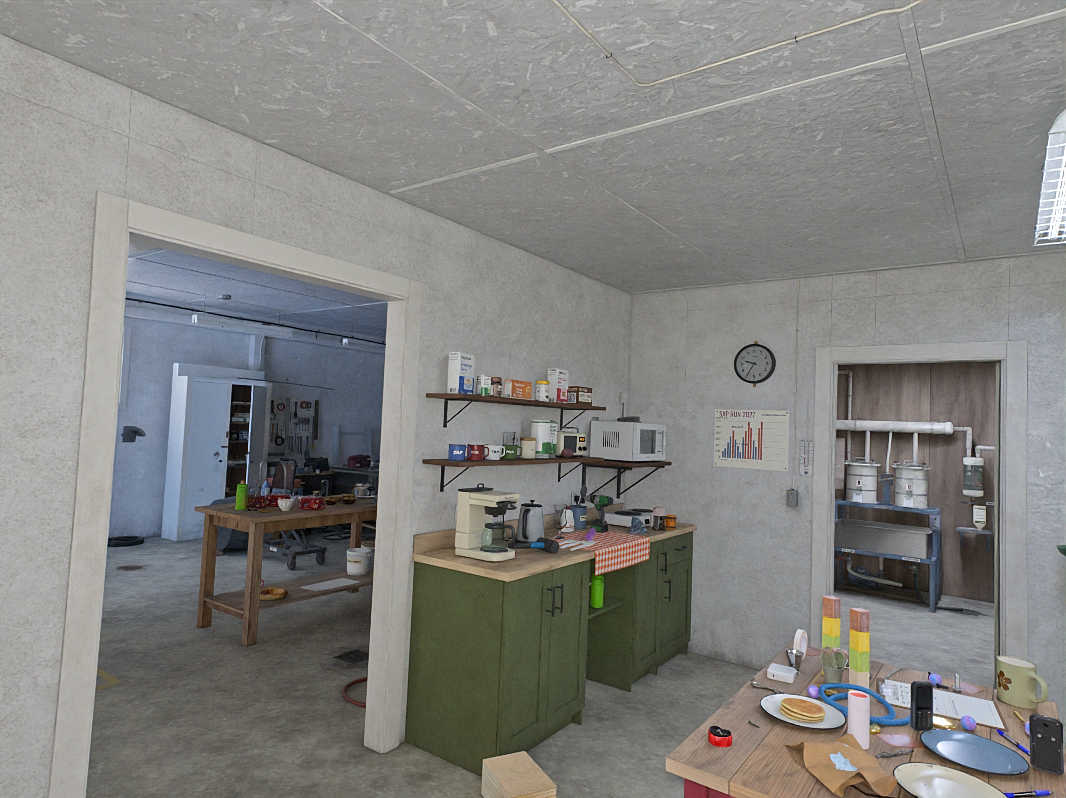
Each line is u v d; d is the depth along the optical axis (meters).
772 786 1.492
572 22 1.704
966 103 2.043
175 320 8.125
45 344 1.982
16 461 1.929
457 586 3.034
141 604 5.245
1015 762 1.654
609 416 4.791
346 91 2.112
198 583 5.935
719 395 4.606
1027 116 2.115
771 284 4.442
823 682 2.133
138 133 2.186
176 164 2.284
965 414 6.737
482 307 3.613
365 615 5.153
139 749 3.028
